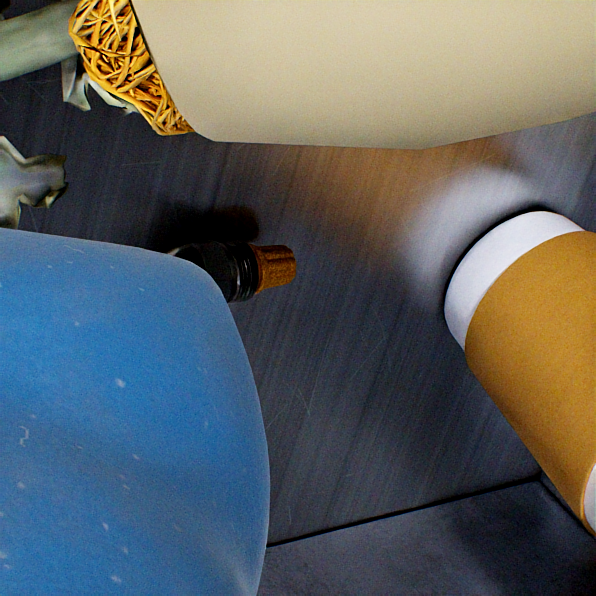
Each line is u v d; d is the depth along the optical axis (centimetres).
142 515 7.8
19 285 8.7
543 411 40.8
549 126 42.9
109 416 8.3
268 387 43.3
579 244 42.7
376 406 46.4
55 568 7.1
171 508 8.1
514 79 19.7
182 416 8.7
